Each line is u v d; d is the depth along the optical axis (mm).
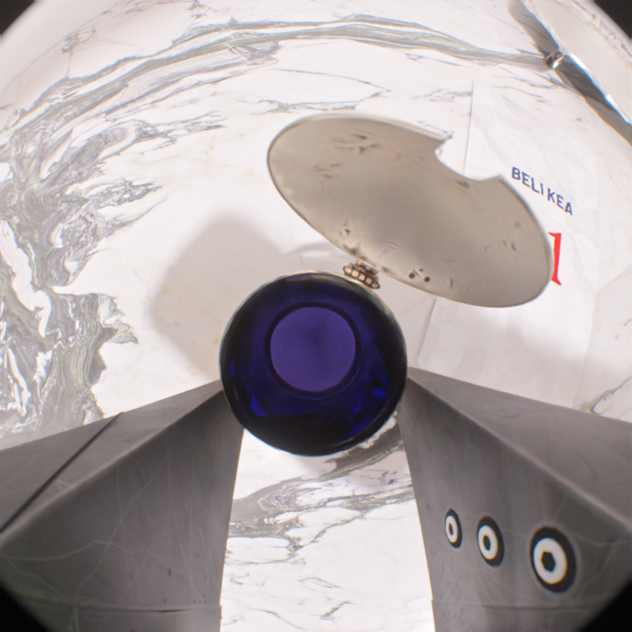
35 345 141
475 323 142
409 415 76
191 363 142
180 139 147
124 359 142
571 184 147
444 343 141
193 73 149
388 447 141
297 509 139
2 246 144
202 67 149
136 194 145
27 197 145
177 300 143
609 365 143
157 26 152
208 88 149
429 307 144
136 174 146
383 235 66
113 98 149
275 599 135
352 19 152
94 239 144
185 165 146
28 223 145
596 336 144
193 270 144
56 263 143
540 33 157
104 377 141
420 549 138
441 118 149
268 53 150
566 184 147
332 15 152
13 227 144
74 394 140
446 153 147
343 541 138
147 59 150
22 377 140
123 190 145
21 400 139
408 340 143
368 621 135
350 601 136
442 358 140
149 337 142
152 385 141
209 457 60
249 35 151
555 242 145
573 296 143
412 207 50
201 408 60
